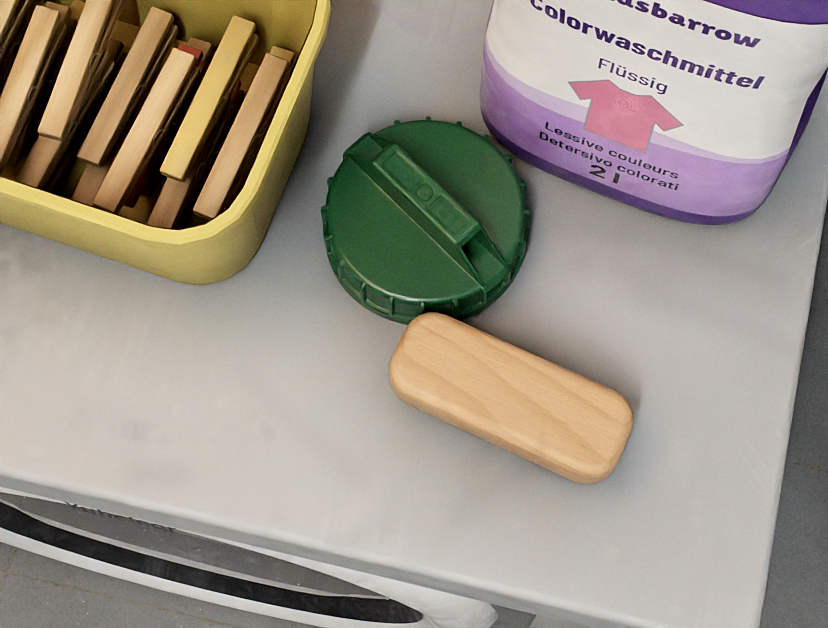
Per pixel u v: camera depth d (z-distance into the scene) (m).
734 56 0.455
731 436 0.555
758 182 0.541
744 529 0.543
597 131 0.535
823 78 0.519
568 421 0.523
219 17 0.584
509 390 0.527
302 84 0.514
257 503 0.548
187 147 0.548
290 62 0.574
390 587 0.827
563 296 0.575
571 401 0.525
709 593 0.535
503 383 0.528
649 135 0.523
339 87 0.607
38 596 1.430
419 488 0.549
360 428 0.557
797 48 0.443
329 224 0.562
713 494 0.548
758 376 0.563
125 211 0.585
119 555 1.116
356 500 0.548
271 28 0.578
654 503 0.547
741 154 0.517
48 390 0.563
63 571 1.437
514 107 0.553
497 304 0.574
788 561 1.436
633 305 0.573
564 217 0.586
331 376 0.564
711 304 0.573
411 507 0.547
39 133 0.553
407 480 0.550
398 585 0.825
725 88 0.477
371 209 0.563
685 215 0.573
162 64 0.607
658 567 0.539
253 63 0.607
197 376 0.565
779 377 0.563
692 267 0.579
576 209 0.587
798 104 0.491
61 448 0.555
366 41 0.614
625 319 0.571
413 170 0.552
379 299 0.558
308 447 0.555
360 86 0.607
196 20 0.593
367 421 0.558
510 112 0.559
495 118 0.575
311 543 0.543
